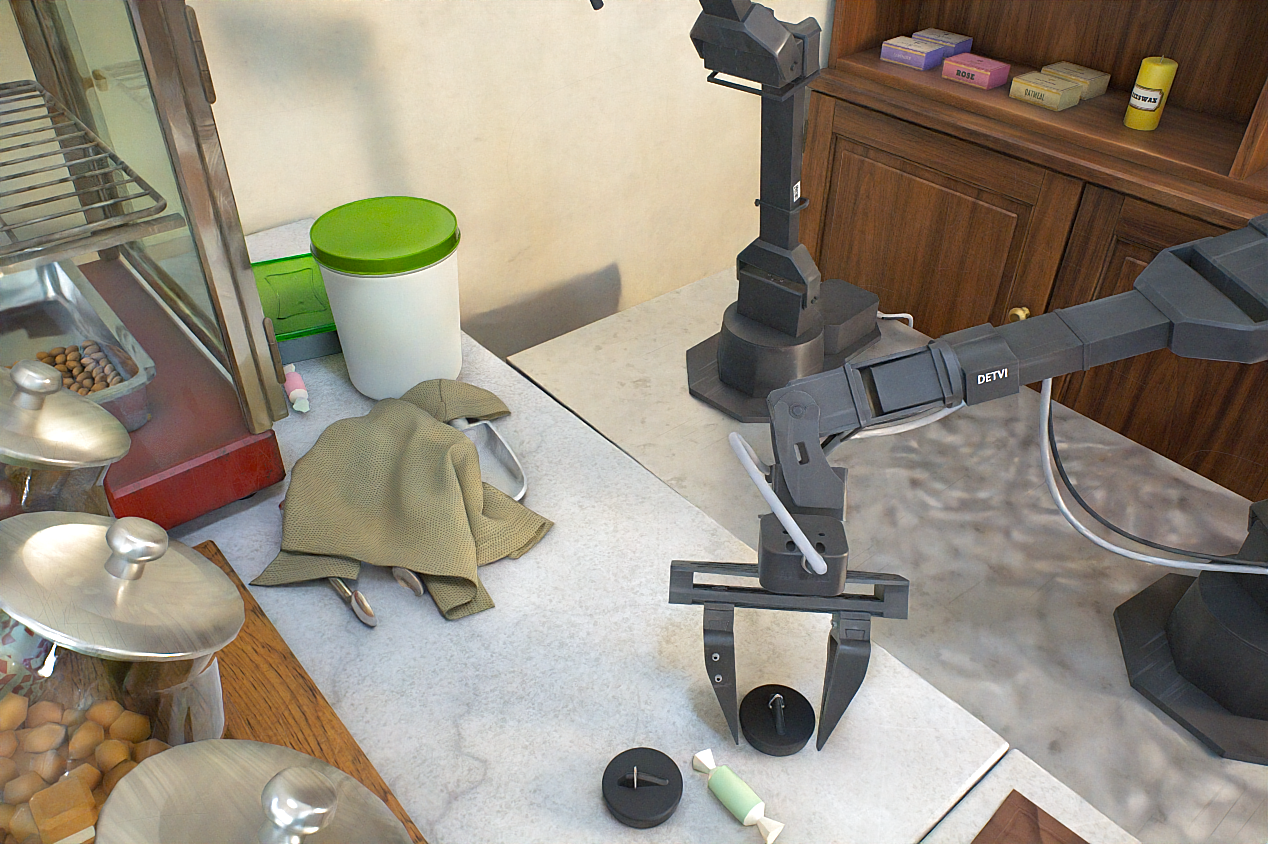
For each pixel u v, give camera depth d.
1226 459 1.470
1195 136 1.485
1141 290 0.623
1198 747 0.794
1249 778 0.771
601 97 1.518
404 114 1.308
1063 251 1.550
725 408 1.154
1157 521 1.014
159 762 0.339
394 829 0.368
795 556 0.515
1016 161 1.546
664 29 1.538
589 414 1.153
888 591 0.605
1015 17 1.752
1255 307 0.590
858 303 1.268
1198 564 0.743
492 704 0.653
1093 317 0.617
